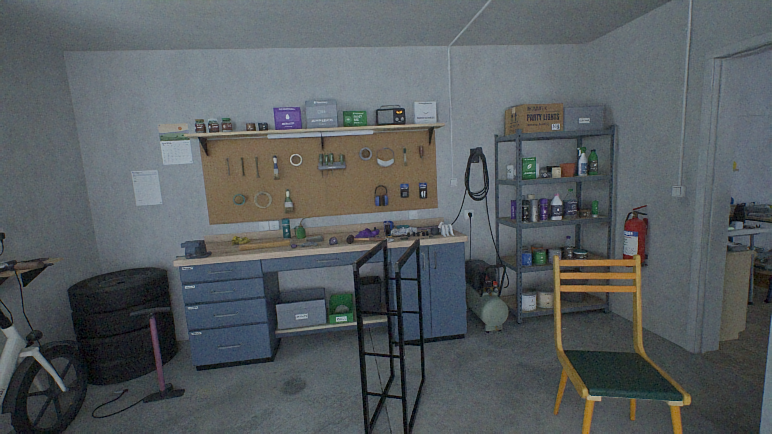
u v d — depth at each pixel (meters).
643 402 2.073
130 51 2.867
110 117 2.910
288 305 2.906
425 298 2.804
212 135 2.821
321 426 2.030
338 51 3.081
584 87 3.428
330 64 3.086
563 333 2.946
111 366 2.529
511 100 3.347
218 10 2.274
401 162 3.259
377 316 3.067
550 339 2.861
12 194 2.274
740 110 3.644
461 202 3.412
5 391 1.743
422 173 3.299
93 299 2.453
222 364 2.713
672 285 2.679
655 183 2.757
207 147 3.017
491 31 2.911
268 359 2.757
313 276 3.311
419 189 3.270
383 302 3.381
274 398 2.309
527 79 3.341
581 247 3.650
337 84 3.116
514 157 3.425
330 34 2.777
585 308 3.237
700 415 1.946
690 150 2.467
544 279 3.640
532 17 2.674
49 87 2.639
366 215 3.303
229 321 2.618
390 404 2.185
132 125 2.939
